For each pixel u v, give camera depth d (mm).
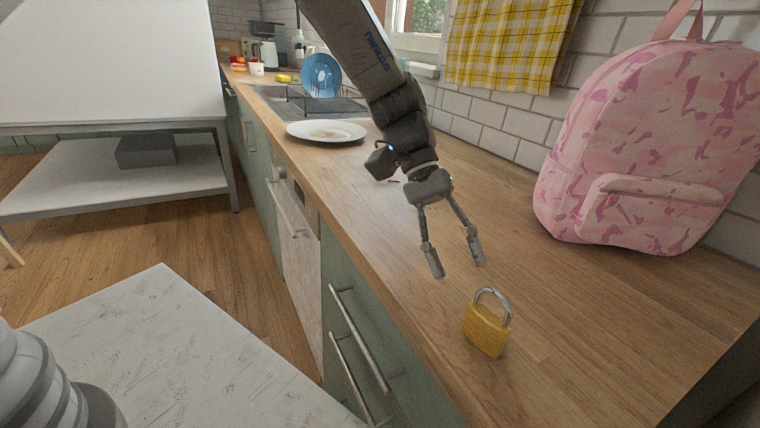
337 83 1435
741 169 447
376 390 575
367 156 857
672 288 461
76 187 1894
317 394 456
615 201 469
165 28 1554
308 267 922
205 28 1632
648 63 404
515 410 284
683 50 392
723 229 550
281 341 1346
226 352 502
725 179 455
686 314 415
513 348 343
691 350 362
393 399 508
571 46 717
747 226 524
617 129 444
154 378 456
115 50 1502
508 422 274
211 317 559
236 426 411
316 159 803
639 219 475
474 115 1013
